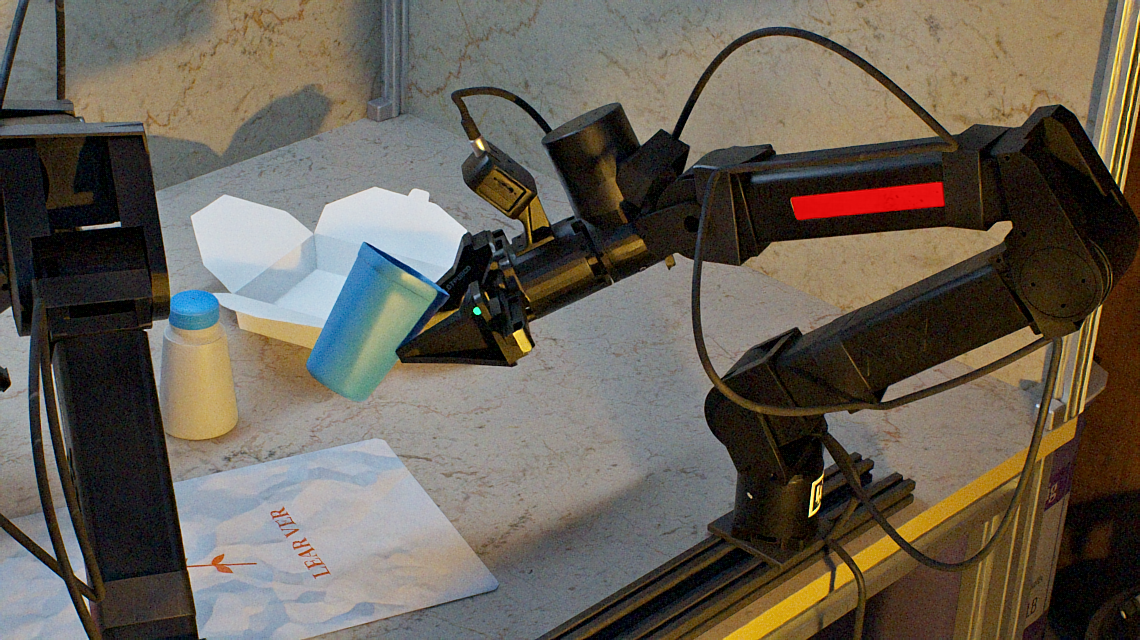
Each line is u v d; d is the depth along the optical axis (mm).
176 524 1333
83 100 2095
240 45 2207
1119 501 2864
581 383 1925
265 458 1805
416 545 1710
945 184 1493
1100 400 2834
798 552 1680
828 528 1708
